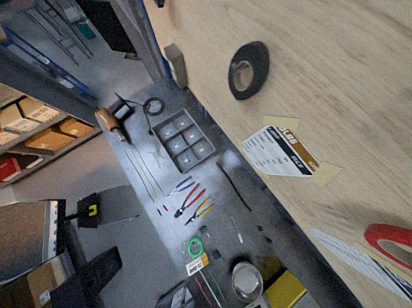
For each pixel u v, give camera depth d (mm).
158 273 1190
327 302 423
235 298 427
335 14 87
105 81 1741
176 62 347
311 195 228
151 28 424
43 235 633
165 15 296
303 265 450
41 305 886
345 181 155
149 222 1299
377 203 138
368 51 85
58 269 1033
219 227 481
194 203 502
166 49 341
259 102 201
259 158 316
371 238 135
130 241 1257
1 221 649
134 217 1238
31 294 881
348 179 150
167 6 265
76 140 1409
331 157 152
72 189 1382
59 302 832
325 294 429
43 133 1173
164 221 486
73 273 1058
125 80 1744
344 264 268
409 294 172
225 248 463
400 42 73
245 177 527
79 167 1443
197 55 279
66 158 1470
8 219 652
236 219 487
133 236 1268
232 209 496
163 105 610
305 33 106
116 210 1328
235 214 492
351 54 92
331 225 230
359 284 267
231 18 156
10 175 1268
